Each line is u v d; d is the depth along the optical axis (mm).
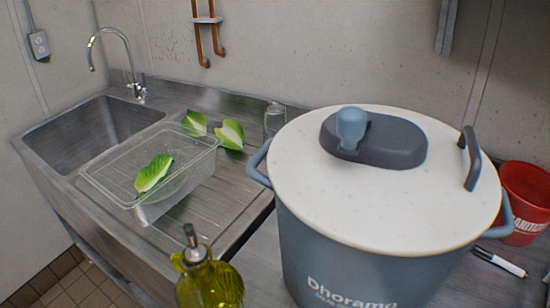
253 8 845
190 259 331
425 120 477
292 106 939
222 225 681
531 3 467
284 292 527
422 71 686
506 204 367
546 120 560
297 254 396
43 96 1195
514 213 518
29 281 1288
